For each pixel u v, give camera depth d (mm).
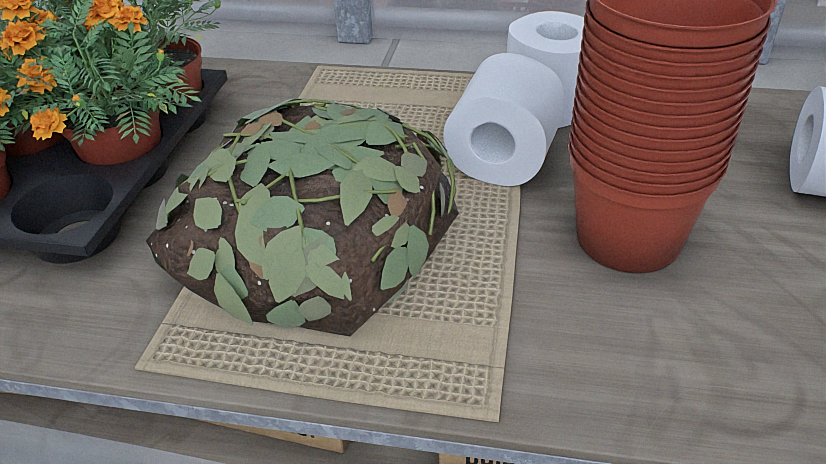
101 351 578
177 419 823
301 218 537
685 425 507
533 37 773
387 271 552
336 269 529
